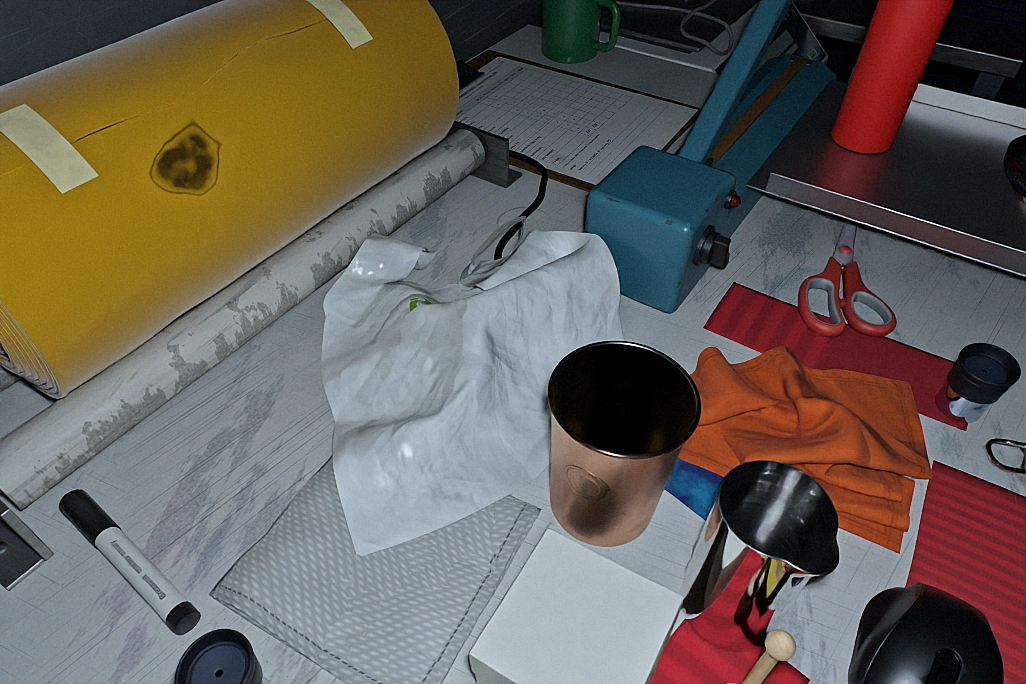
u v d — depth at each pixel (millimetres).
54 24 523
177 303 464
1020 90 2293
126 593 421
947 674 351
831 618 407
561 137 792
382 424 486
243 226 473
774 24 598
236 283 538
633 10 1021
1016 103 2320
